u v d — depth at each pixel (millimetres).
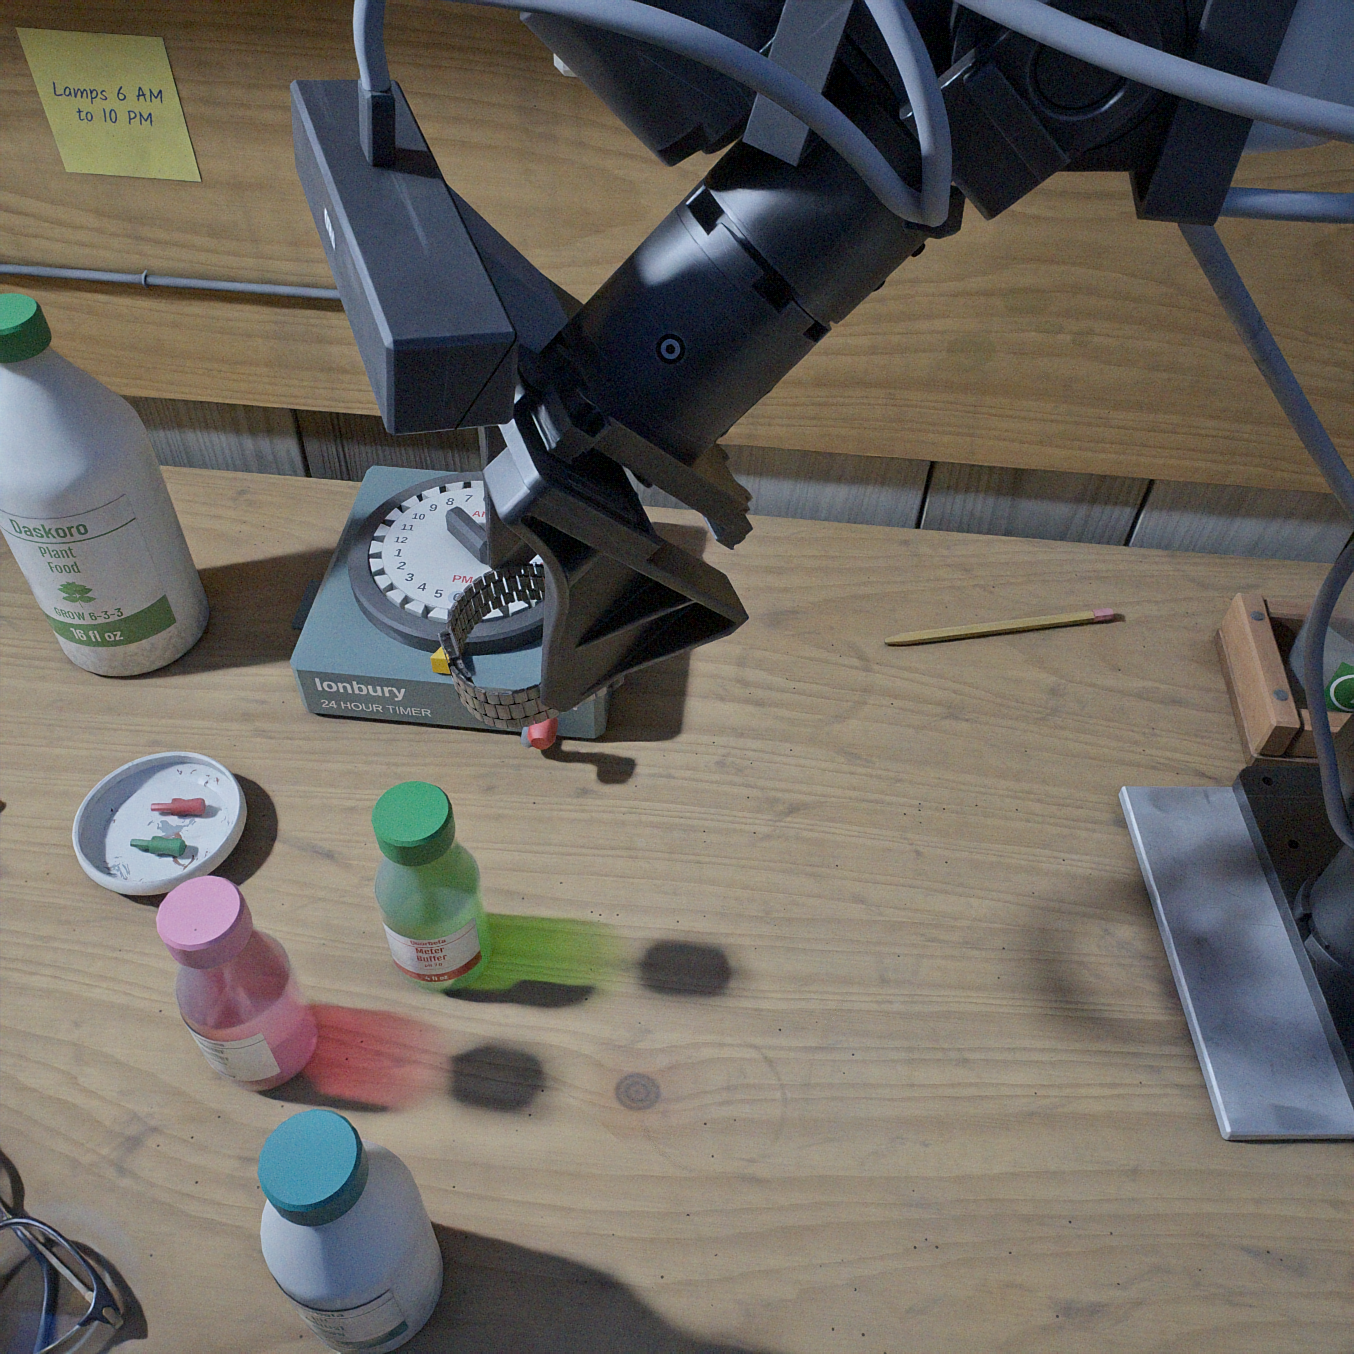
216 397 799
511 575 471
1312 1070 569
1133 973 609
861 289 352
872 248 340
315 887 628
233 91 648
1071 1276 517
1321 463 395
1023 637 756
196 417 836
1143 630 762
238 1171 535
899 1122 557
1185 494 806
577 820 659
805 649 744
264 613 752
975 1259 520
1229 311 340
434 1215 526
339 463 854
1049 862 650
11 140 680
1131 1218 533
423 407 285
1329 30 283
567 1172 539
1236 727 714
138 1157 538
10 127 675
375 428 828
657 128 323
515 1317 501
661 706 712
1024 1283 514
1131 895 638
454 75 631
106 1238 516
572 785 674
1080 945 618
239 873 632
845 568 791
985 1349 498
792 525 817
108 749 681
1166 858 643
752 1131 553
